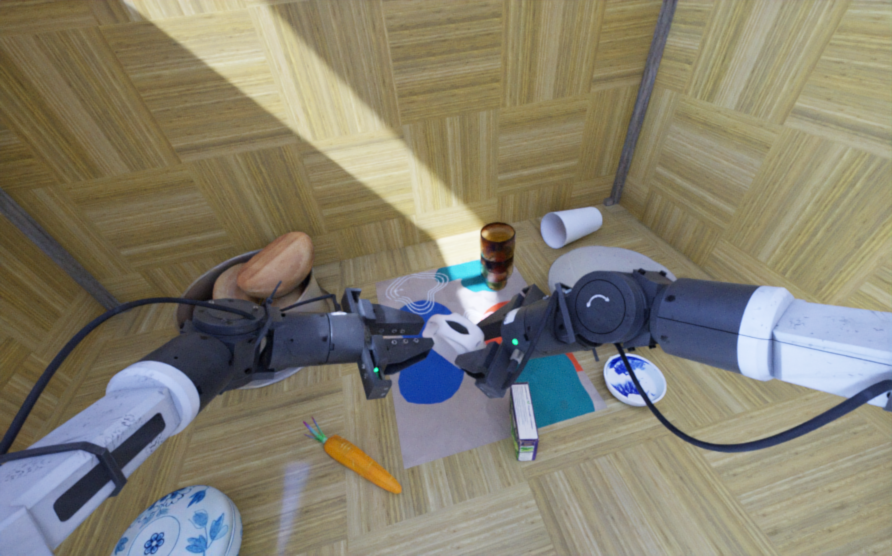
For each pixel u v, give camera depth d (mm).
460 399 582
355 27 598
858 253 503
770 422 513
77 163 624
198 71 584
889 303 483
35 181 626
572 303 290
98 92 569
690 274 754
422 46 640
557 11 658
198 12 538
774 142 575
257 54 588
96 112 585
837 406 167
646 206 884
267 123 658
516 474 490
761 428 508
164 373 235
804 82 519
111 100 580
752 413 525
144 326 779
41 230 674
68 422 204
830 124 501
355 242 874
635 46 735
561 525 442
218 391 278
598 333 269
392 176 787
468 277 808
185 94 599
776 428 506
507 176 860
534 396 575
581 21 679
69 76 548
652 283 253
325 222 819
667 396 556
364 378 368
